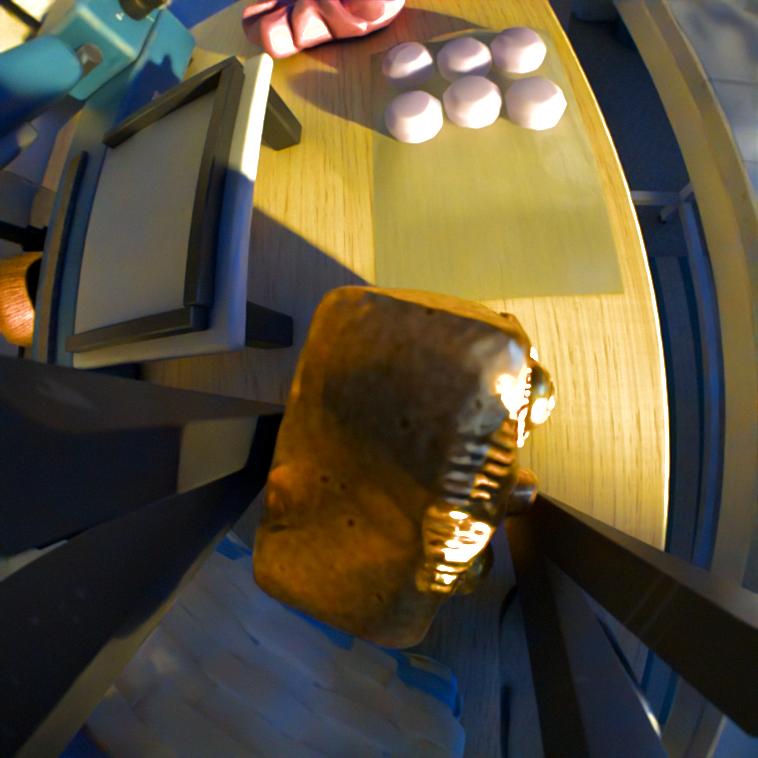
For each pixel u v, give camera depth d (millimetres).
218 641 70
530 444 116
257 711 56
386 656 100
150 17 131
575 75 114
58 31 97
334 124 143
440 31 131
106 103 139
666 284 749
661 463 103
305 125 147
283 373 142
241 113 101
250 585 97
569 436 112
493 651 114
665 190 749
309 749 52
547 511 60
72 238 133
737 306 117
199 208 92
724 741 79
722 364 698
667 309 747
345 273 137
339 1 125
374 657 96
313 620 99
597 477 109
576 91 114
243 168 99
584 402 112
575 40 814
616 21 717
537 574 54
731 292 120
